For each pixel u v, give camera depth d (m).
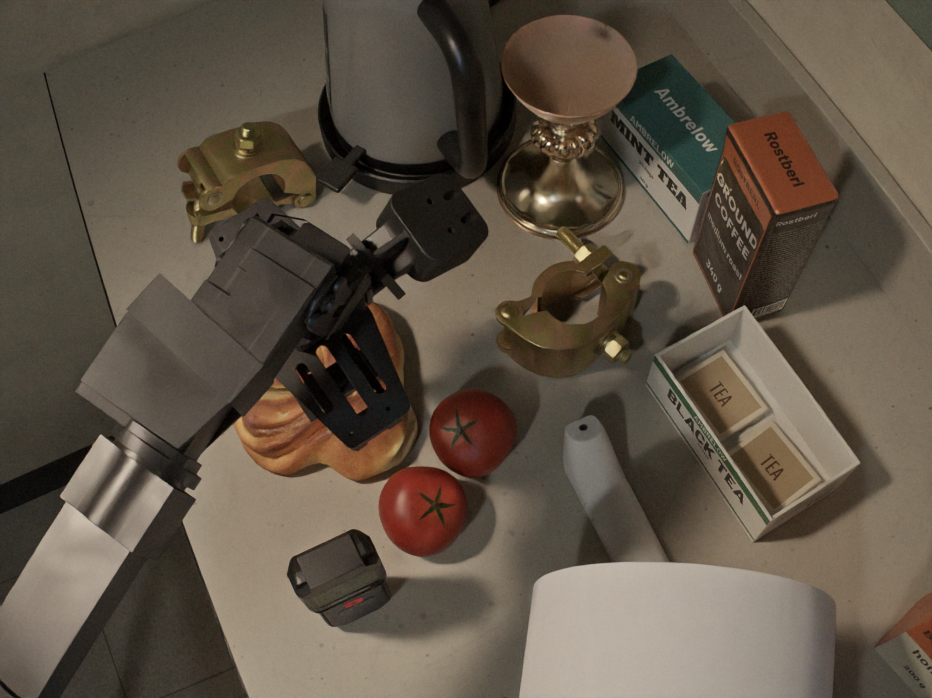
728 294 0.778
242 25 0.974
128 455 0.415
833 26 0.746
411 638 0.701
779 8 0.807
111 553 0.412
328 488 0.753
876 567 0.707
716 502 0.736
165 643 1.596
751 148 0.672
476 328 0.809
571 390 0.782
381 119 0.803
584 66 0.765
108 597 0.413
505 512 0.740
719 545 0.721
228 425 0.456
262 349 0.427
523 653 0.693
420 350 0.802
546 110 0.763
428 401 0.782
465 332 0.808
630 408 0.773
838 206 0.824
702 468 0.749
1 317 1.271
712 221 0.764
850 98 0.768
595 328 0.746
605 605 0.534
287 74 0.940
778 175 0.661
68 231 1.198
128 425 0.417
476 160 0.764
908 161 0.730
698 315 0.807
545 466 0.755
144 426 0.420
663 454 0.755
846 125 0.779
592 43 0.754
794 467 0.731
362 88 0.781
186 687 1.562
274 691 0.686
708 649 0.503
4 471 1.597
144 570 1.653
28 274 1.228
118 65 0.960
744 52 0.861
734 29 0.859
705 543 0.723
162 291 0.429
